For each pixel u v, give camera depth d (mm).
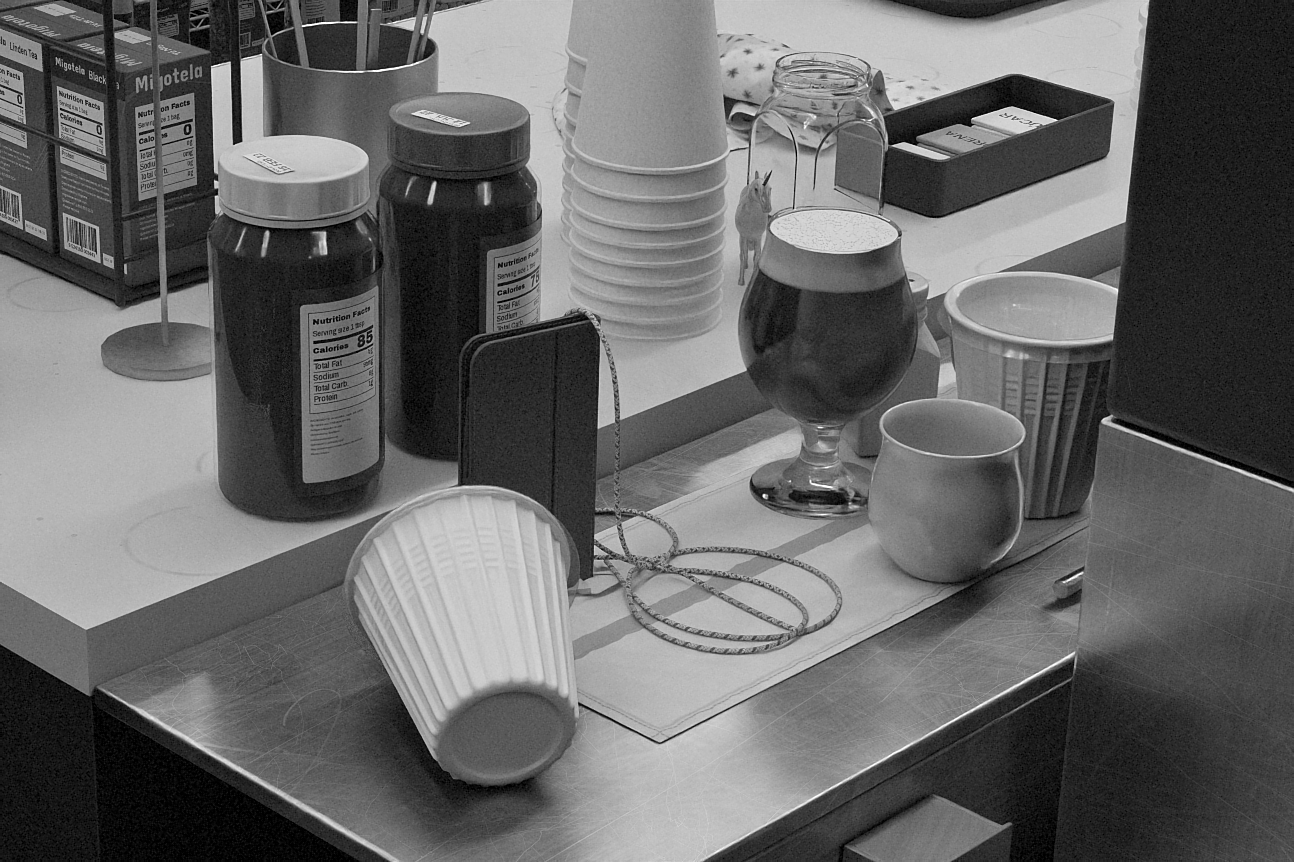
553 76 2151
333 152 1421
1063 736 1423
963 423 1493
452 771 1261
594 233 1668
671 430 1614
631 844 1238
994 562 1462
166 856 1422
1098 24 2329
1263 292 1243
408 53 1758
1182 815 1354
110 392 1589
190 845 1432
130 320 1685
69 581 1382
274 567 1416
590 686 1361
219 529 1438
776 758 1308
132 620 1358
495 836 1240
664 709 1343
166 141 1694
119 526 1438
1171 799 1356
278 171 1391
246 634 1398
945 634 1422
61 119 1710
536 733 1261
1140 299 1289
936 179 1881
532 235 1492
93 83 1679
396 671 1286
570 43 1778
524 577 1284
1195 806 1347
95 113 1686
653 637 1407
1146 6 2117
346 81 1672
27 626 1374
